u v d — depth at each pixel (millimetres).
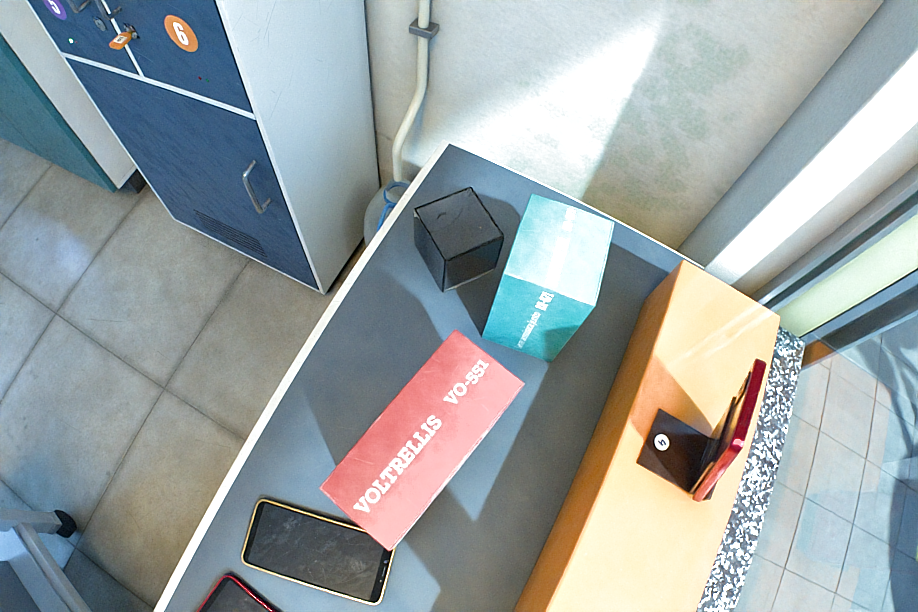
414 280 603
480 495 532
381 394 559
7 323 1122
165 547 995
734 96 537
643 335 538
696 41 501
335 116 777
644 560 415
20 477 1006
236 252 1221
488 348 583
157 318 1154
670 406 460
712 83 539
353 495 341
